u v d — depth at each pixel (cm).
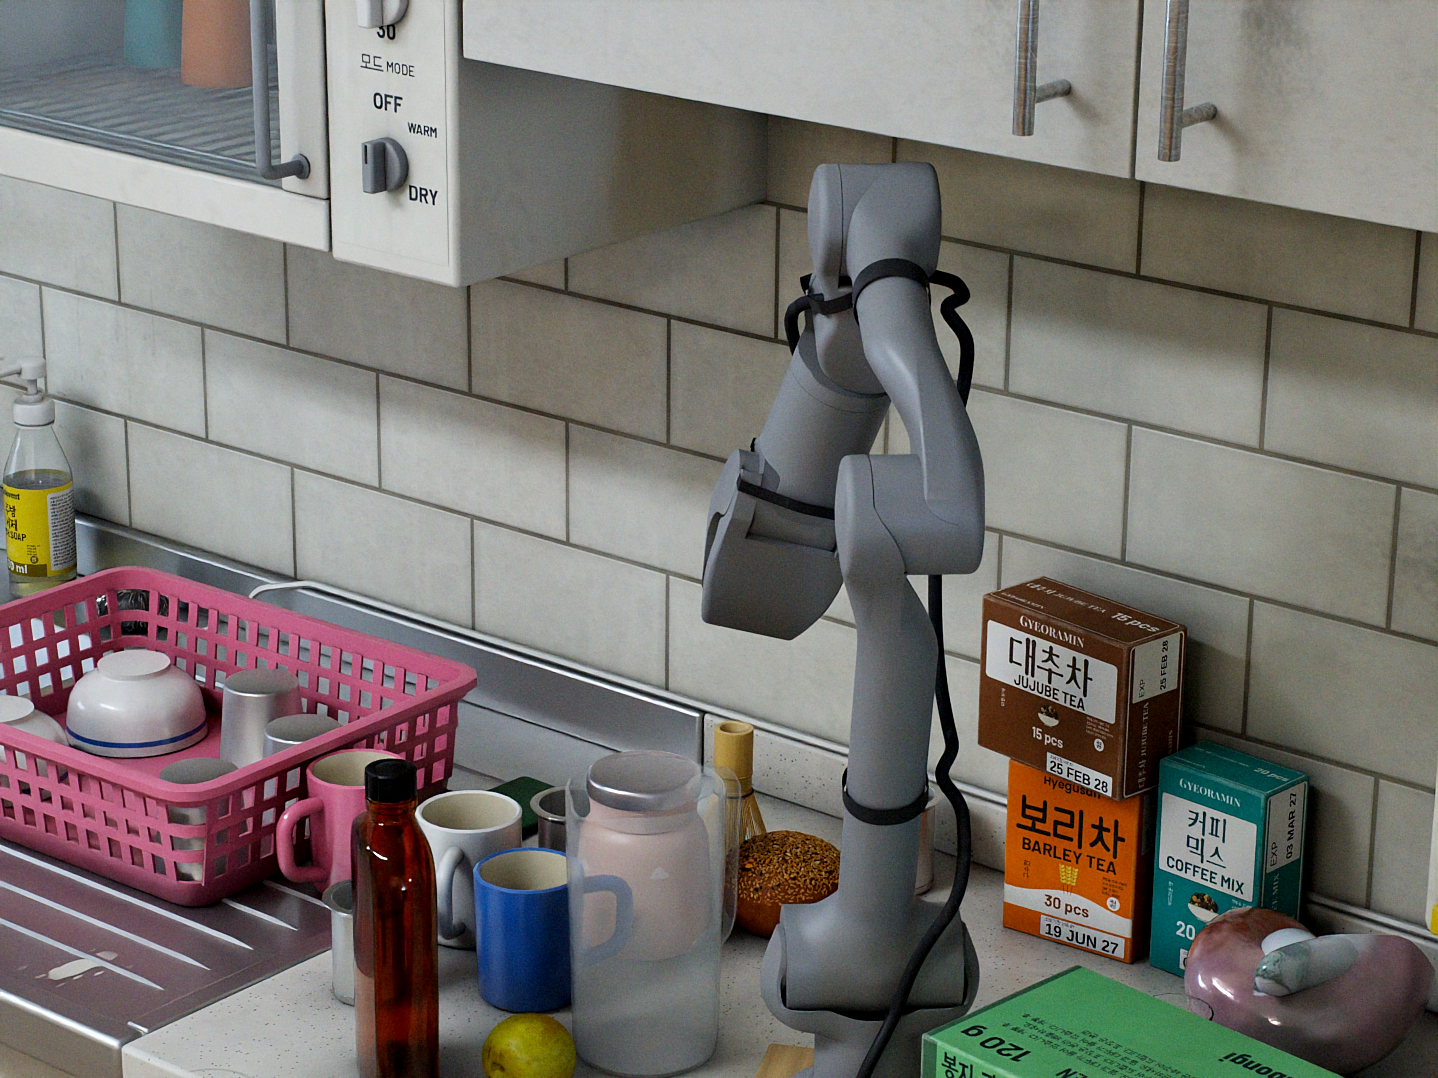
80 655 282.2
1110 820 238.2
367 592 291.1
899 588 191.9
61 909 248.0
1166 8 186.9
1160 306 234.8
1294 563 233.2
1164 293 234.4
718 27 211.9
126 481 307.1
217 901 249.3
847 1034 213.0
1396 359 224.6
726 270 257.9
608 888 234.6
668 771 239.9
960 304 200.7
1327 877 237.7
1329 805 236.2
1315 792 236.6
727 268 257.8
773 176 253.0
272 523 296.4
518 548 278.7
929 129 203.9
